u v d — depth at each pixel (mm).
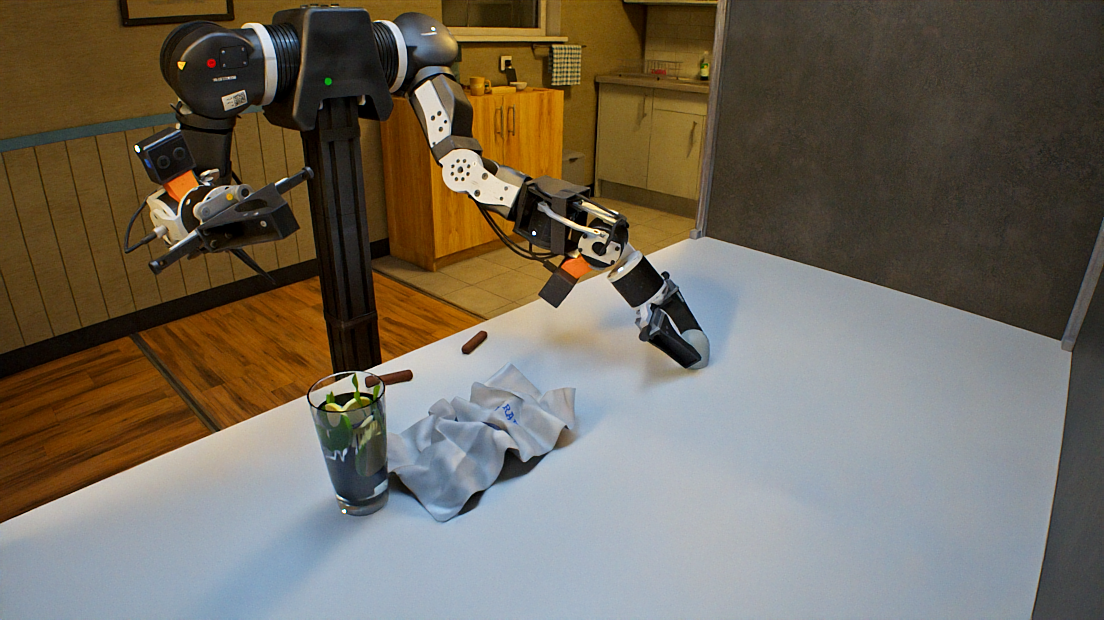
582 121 4428
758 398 752
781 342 890
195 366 2310
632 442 668
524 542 533
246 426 672
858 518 561
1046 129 844
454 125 851
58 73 2026
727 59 1178
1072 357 853
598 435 679
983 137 913
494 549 525
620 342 880
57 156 2111
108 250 2363
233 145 2639
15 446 1792
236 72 681
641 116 4248
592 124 4524
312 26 720
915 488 598
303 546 517
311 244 3098
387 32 820
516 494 589
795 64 1090
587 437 675
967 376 807
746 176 1230
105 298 2407
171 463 606
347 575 491
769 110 1154
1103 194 813
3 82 1893
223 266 2775
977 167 933
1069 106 811
